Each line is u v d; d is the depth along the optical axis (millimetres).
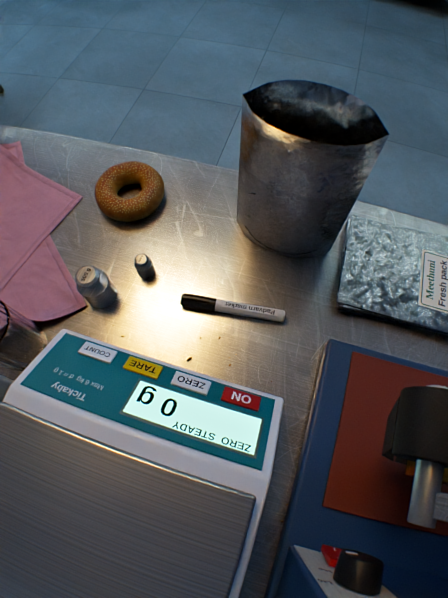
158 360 389
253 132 333
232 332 442
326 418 372
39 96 1967
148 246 493
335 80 1992
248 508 271
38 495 273
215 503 273
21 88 2008
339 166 323
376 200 1629
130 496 275
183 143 1778
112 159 560
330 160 318
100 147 572
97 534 262
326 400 379
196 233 501
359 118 320
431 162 1732
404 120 1858
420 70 2059
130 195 529
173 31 2218
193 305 442
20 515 266
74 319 450
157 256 486
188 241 496
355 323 446
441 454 170
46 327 446
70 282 469
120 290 466
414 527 323
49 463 284
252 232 475
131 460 286
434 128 1838
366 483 342
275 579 310
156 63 2066
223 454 309
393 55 2118
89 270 410
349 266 457
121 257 486
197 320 449
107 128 1833
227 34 2194
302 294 463
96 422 317
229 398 356
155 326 446
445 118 1875
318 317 450
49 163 560
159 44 2154
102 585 247
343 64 2061
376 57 2102
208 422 332
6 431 294
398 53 2130
